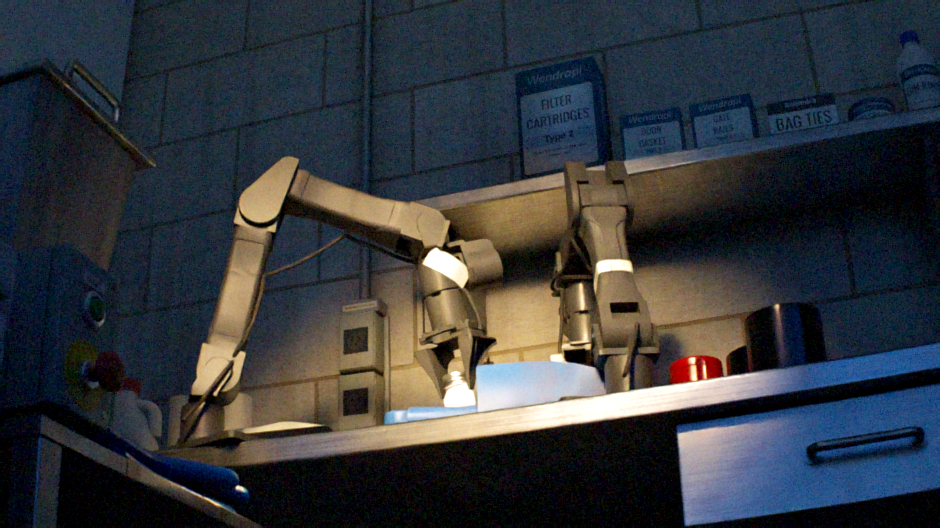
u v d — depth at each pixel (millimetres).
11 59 2450
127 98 2894
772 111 2125
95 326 1234
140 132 2834
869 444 1411
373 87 2664
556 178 2127
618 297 1677
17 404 1160
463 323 1829
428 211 1910
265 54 2804
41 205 1482
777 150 2022
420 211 1908
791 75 2357
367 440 1593
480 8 2660
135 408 2075
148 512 1365
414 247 1912
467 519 1910
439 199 2185
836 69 2330
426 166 2538
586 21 2559
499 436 1539
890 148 2021
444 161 2529
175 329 2576
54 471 1117
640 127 2218
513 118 2519
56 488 1115
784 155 2037
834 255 2184
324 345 2445
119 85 2866
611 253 1740
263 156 2685
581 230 1825
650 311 2256
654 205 2184
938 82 2071
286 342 2476
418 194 2517
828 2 2395
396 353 2387
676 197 2160
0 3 2433
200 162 2737
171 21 2951
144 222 2720
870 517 1459
